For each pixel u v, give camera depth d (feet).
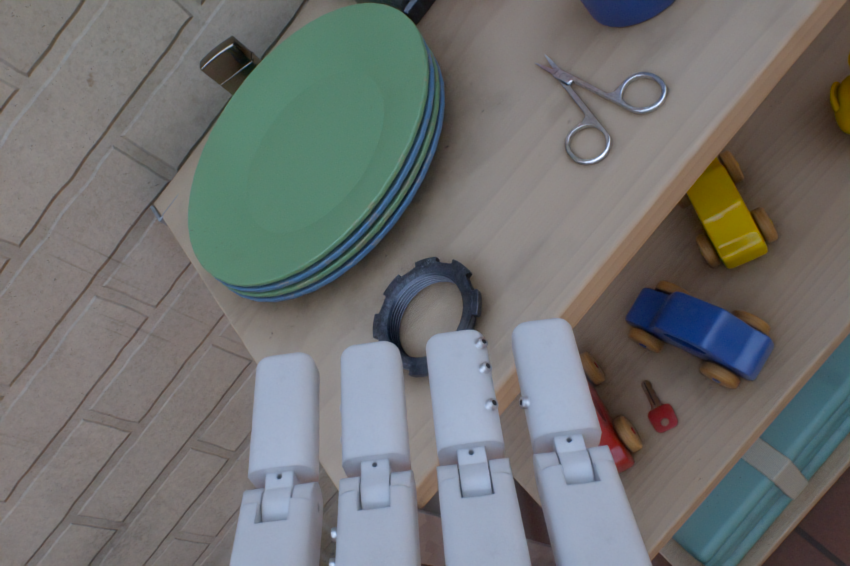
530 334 0.501
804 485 2.653
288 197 1.482
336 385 1.276
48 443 2.278
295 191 1.476
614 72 1.194
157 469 2.590
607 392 2.140
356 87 1.495
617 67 1.195
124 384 2.324
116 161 1.942
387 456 0.459
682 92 1.096
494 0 1.468
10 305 1.982
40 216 1.905
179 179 1.971
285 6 1.983
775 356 1.900
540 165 1.206
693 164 1.057
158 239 2.129
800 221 2.010
